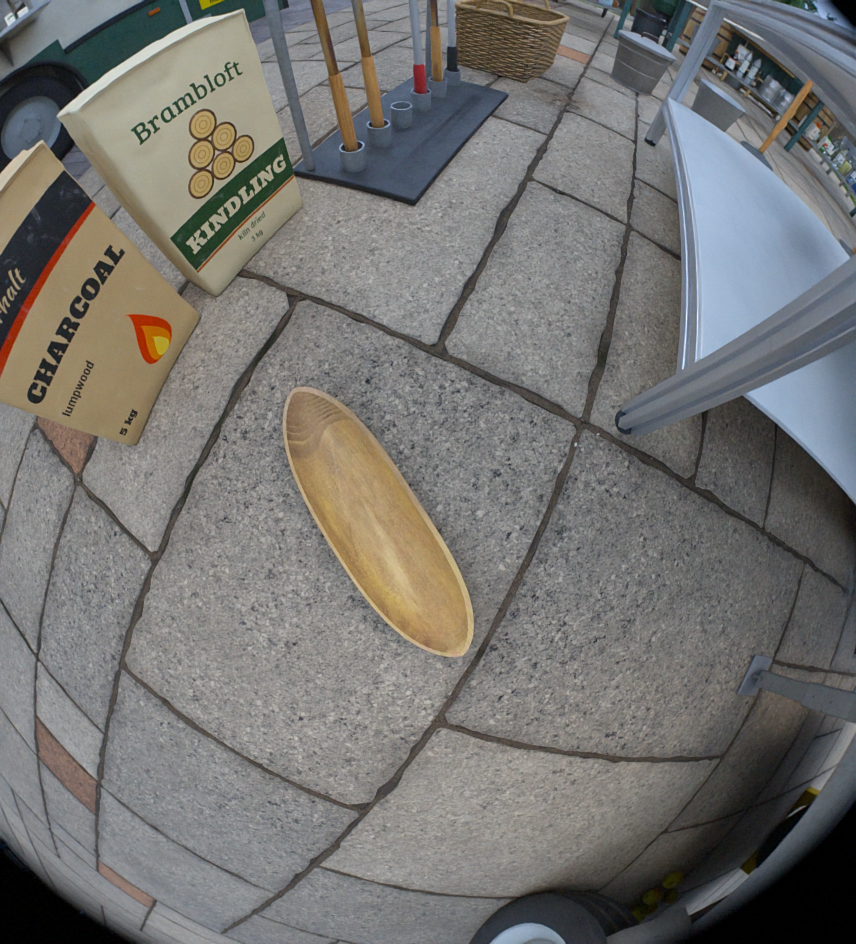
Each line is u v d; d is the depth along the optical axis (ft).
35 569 1.623
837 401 1.157
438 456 1.884
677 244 2.339
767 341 0.779
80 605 1.591
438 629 1.569
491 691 1.542
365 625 1.656
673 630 1.576
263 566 1.730
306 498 1.667
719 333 1.239
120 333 1.476
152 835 0.943
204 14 3.399
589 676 1.538
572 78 3.255
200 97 1.055
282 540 1.769
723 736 1.240
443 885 0.989
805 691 0.763
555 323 2.092
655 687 1.474
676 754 1.269
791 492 1.761
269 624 1.646
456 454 1.886
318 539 1.773
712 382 1.082
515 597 1.688
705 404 1.219
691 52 1.375
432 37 2.053
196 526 1.777
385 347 2.043
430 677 1.576
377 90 1.949
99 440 1.907
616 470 1.852
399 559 1.710
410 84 2.844
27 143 2.282
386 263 2.202
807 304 0.582
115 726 1.334
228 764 1.353
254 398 1.969
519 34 2.366
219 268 1.994
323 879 0.997
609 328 2.086
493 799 1.306
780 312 0.719
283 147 1.781
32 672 1.338
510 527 1.785
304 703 1.522
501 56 2.785
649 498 1.805
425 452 1.889
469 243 2.249
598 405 1.952
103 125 0.754
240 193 1.744
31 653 1.397
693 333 1.313
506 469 1.863
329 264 2.206
